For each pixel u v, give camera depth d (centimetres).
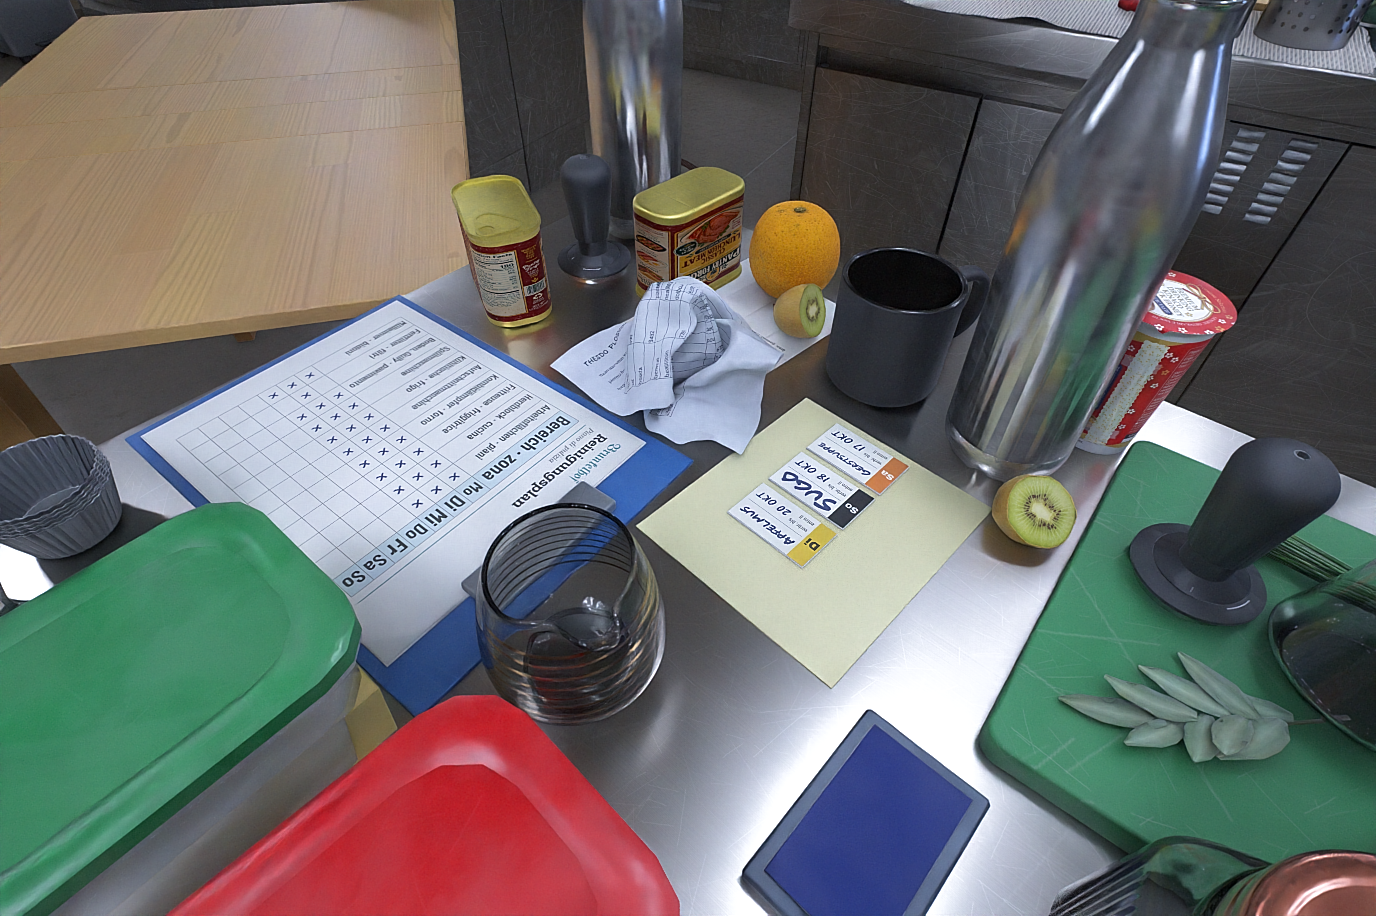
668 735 34.8
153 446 47.8
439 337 56.3
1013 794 33.0
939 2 126.6
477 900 21.9
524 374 53.2
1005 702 34.2
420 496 44.8
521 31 233.7
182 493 45.1
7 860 22.6
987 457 44.6
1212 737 31.9
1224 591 36.8
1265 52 107.7
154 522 43.8
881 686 36.6
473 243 52.9
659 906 21.7
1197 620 36.5
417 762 24.6
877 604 39.8
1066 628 37.0
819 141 152.1
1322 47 107.7
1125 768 32.0
